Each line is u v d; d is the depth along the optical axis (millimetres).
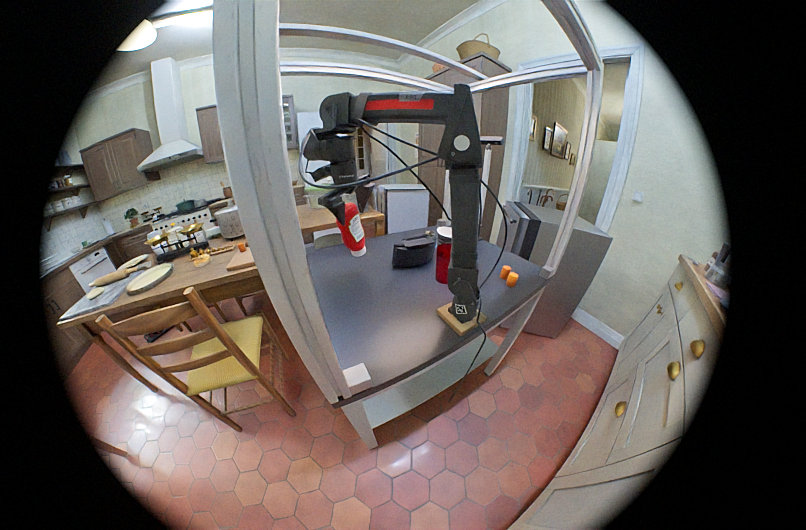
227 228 929
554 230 839
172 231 851
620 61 424
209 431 610
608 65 510
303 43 1569
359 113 274
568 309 977
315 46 1687
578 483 254
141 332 291
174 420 588
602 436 358
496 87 534
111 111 835
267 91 79
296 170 2624
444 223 1047
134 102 988
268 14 52
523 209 1077
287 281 154
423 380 785
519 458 546
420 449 663
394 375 320
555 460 483
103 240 1140
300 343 180
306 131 1927
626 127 585
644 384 339
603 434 362
